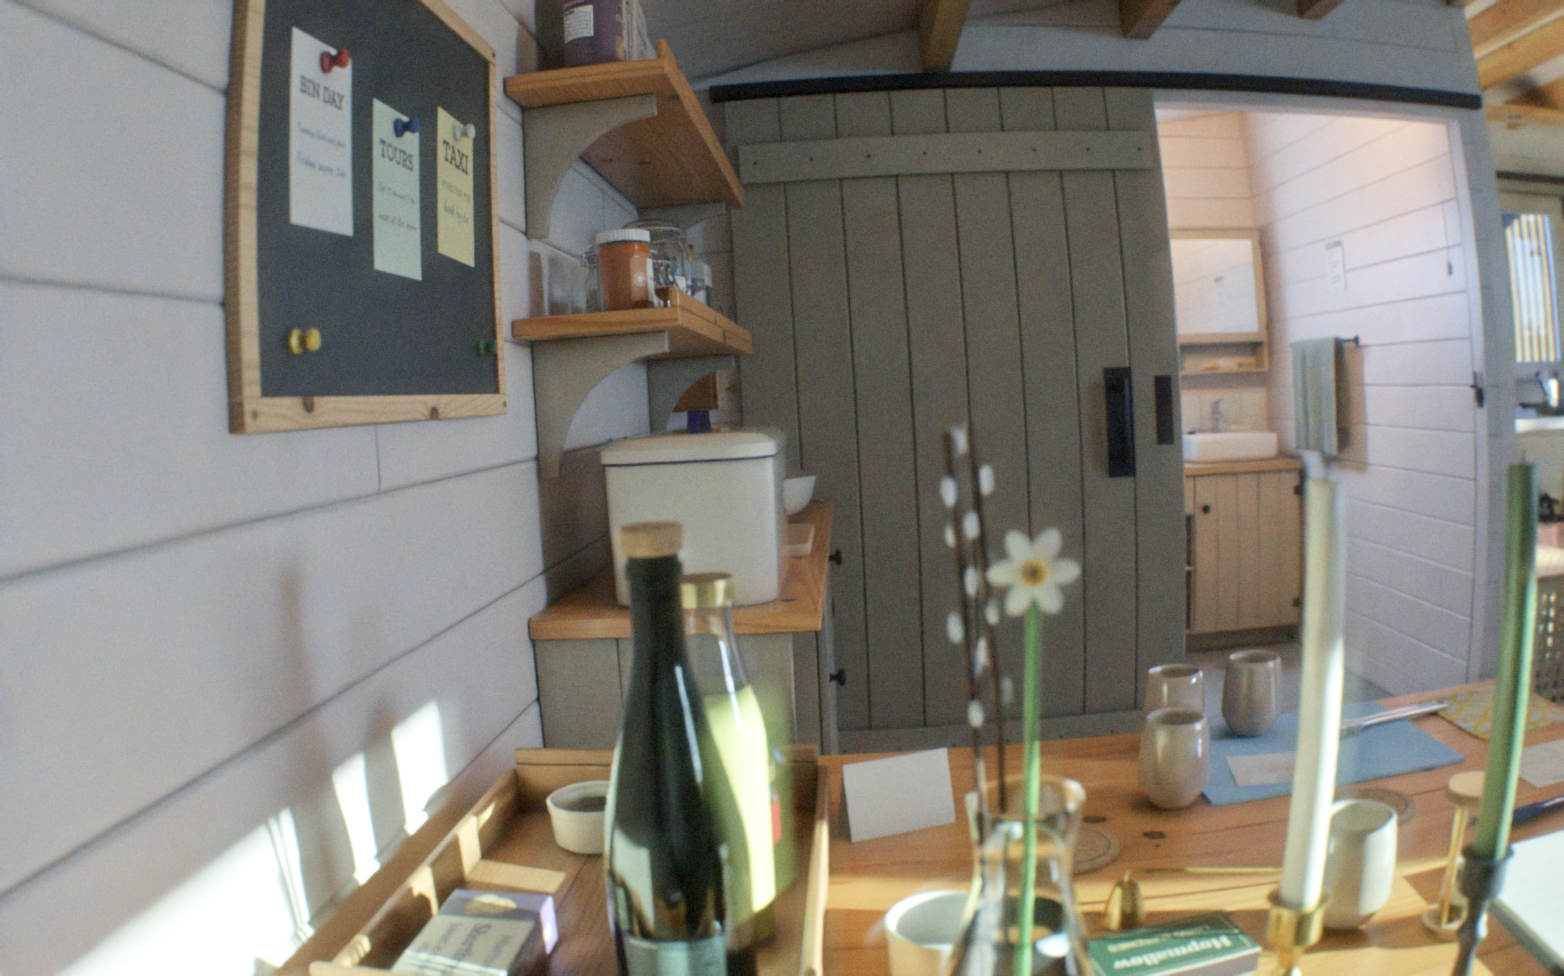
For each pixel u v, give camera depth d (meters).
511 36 1.274
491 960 0.625
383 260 0.867
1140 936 0.641
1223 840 0.812
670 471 1.268
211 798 0.567
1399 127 2.937
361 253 0.824
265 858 0.619
